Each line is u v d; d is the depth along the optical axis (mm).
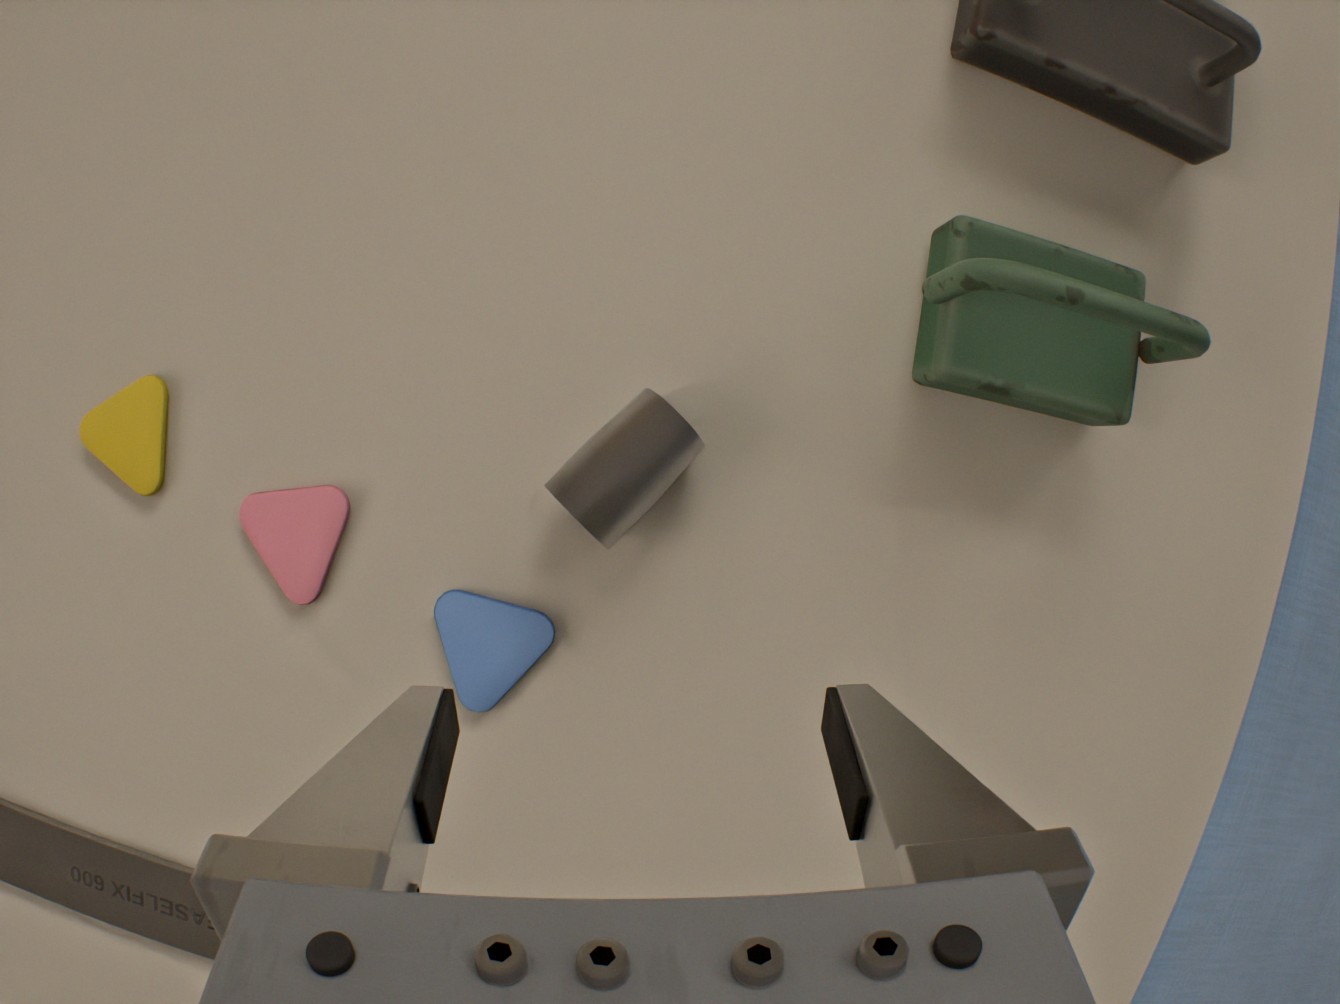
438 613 298
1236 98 325
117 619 288
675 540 310
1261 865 353
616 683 311
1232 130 325
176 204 280
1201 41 290
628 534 308
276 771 299
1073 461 325
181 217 281
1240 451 335
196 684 294
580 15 293
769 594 315
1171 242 325
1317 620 346
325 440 294
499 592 305
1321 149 332
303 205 287
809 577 316
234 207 284
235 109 280
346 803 134
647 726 314
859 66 305
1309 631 346
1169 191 323
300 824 128
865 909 102
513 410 301
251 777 298
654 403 281
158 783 294
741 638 315
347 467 296
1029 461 323
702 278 305
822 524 316
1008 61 293
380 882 116
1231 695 343
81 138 273
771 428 311
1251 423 335
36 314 276
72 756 289
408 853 135
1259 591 341
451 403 298
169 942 293
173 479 288
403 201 291
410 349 295
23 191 271
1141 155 321
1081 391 292
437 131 290
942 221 313
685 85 299
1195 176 324
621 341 303
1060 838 126
